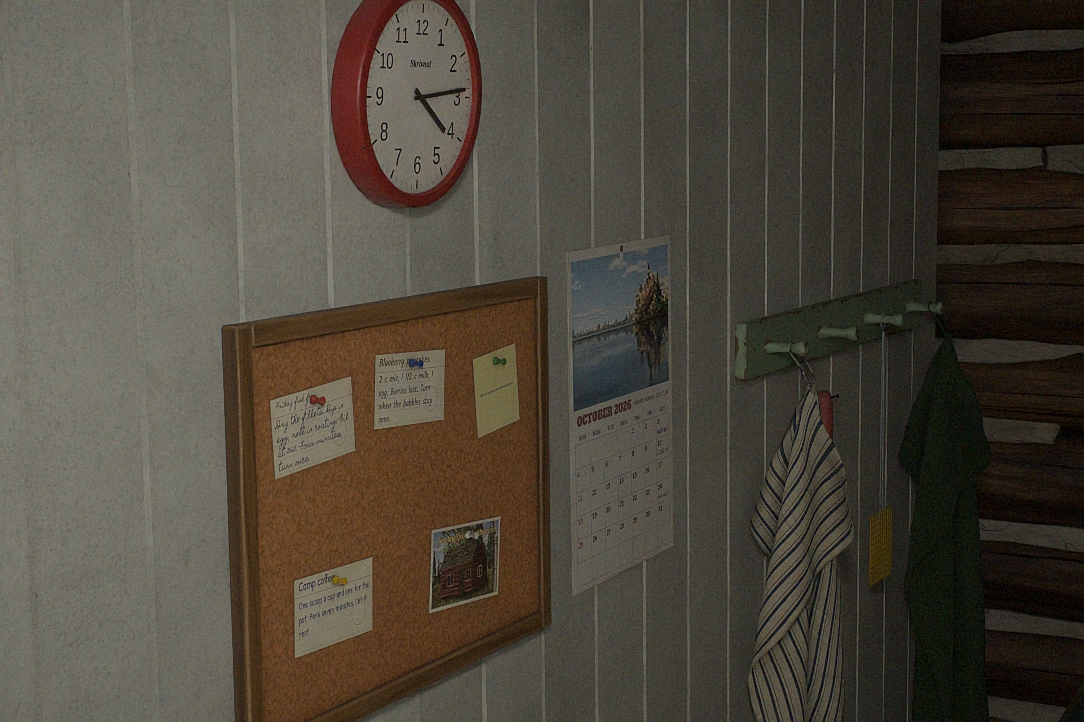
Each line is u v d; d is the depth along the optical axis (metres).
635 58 2.310
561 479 2.205
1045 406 3.367
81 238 1.485
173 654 1.611
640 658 2.420
